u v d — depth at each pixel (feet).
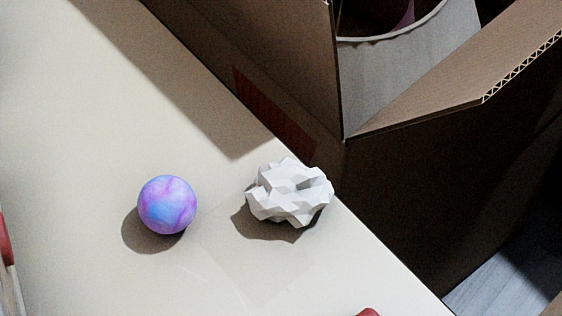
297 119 2.825
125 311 2.282
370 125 2.624
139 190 2.413
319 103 2.636
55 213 2.383
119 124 2.490
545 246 5.027
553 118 4.037
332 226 2.381
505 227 4.748
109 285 2.308
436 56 3.437
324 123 2.711
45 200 2.398
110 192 2.410
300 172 2.324
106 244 2.352
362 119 3.472
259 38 2.654
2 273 1.923
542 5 2.580
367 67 3.344
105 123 2.491
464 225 4.229
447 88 2.424
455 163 3.479
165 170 2.438
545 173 4.550
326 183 2.353
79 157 2.449
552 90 3.741
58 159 2.446
